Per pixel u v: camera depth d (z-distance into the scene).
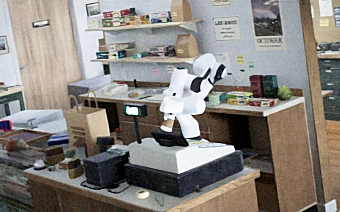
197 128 4.145
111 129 6.557
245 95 4.698
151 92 5.785
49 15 8.807
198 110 4.060
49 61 8.815
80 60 9.066
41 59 8.741
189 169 2.985
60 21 8.912
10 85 8.352
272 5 4.766
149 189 3.101
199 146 3.057
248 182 3.132
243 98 4.699
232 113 4.668
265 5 4.819
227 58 5.255
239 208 3.097
